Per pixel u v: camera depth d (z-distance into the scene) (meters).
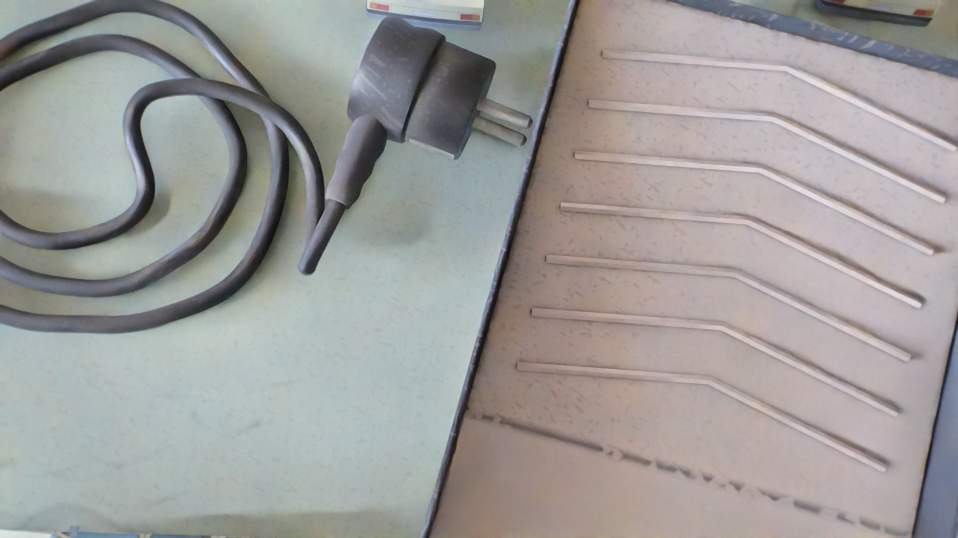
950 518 0.383
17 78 0.440
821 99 0.431
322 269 0.432
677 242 0.421
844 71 0.434
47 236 0.421
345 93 0.453
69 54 0.444
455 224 0.440
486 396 0.409
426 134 0.423
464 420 0.407
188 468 0.407
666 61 0.431
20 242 0.421
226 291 0.421
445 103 0.416
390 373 0.422
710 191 0.424
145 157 0.430
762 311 0.418
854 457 0.409
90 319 0.414
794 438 0.411
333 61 0.456
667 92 0.430
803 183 0.426
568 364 0.412
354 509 0.407
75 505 0.401
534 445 0.407
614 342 0.414
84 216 0.431
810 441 0.411
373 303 0.429
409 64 0.414
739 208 0.423
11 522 0.398
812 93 0.432
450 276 0.434
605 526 0.400
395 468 0.412
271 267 0.430
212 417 0.413
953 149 0.429
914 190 0.427
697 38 0.434
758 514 0.406
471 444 0.405
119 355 0.417
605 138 0.426
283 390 0.417
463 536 0.396
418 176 0.445
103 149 0.439
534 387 0.410
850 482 0.409
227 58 0.447
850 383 0.415
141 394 0.413
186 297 0.425
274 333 0.423
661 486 0.406
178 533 0.401
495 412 0.408
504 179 0.447
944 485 0.394
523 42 0.465
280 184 0.434
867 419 0.413
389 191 0.442
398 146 0.448
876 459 0.410
